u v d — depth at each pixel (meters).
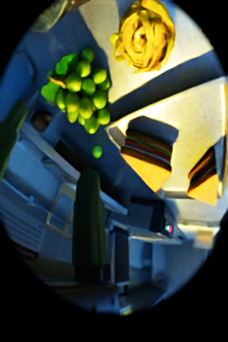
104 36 0.131
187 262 1.239
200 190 0.207
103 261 0.072
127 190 0.562
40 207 0.469
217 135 0.156
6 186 0.382
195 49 0.098
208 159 0.183
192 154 0.218
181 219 0.679
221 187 0.237
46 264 0.462
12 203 0.390
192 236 0.996
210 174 0.166
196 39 0.089
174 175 0.305
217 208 0.353
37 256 0.434
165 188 0.388
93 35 0.134
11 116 0.051
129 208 0.596
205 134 0.169
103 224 0.091
